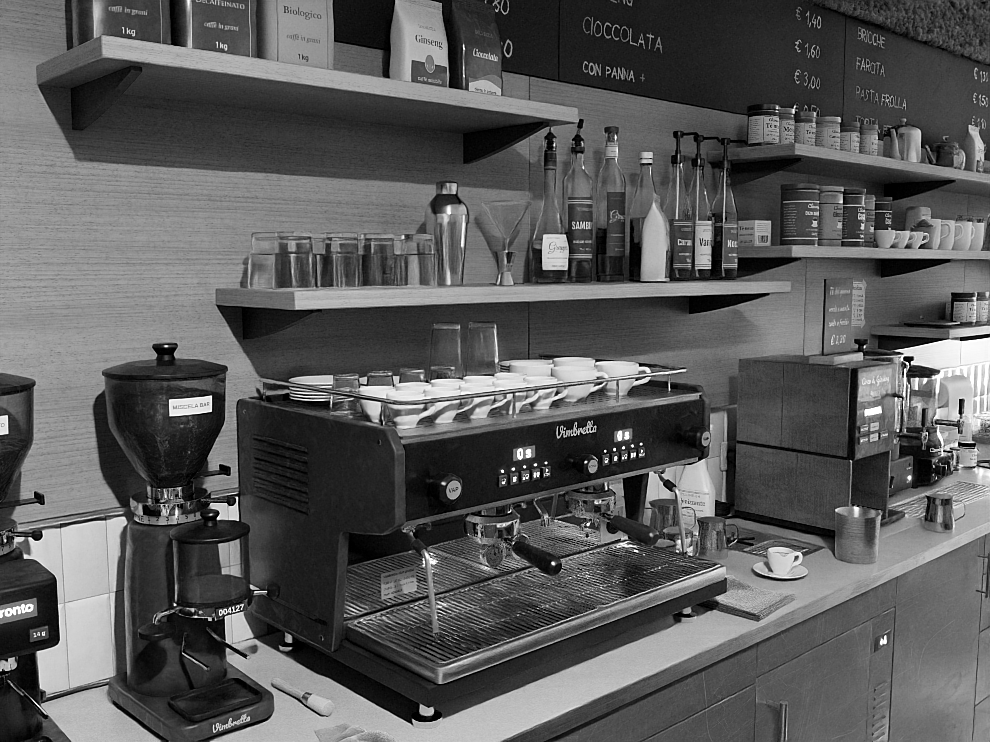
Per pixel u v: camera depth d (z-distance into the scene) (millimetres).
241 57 1448
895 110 3391
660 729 1759
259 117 1771
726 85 2712
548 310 2314
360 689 1639
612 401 1812
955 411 3607
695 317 2707
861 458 2596
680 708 1796
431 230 1911
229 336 1766
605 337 2459
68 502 1594
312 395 1731
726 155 2543
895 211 3459
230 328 1766
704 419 1943
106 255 1605
